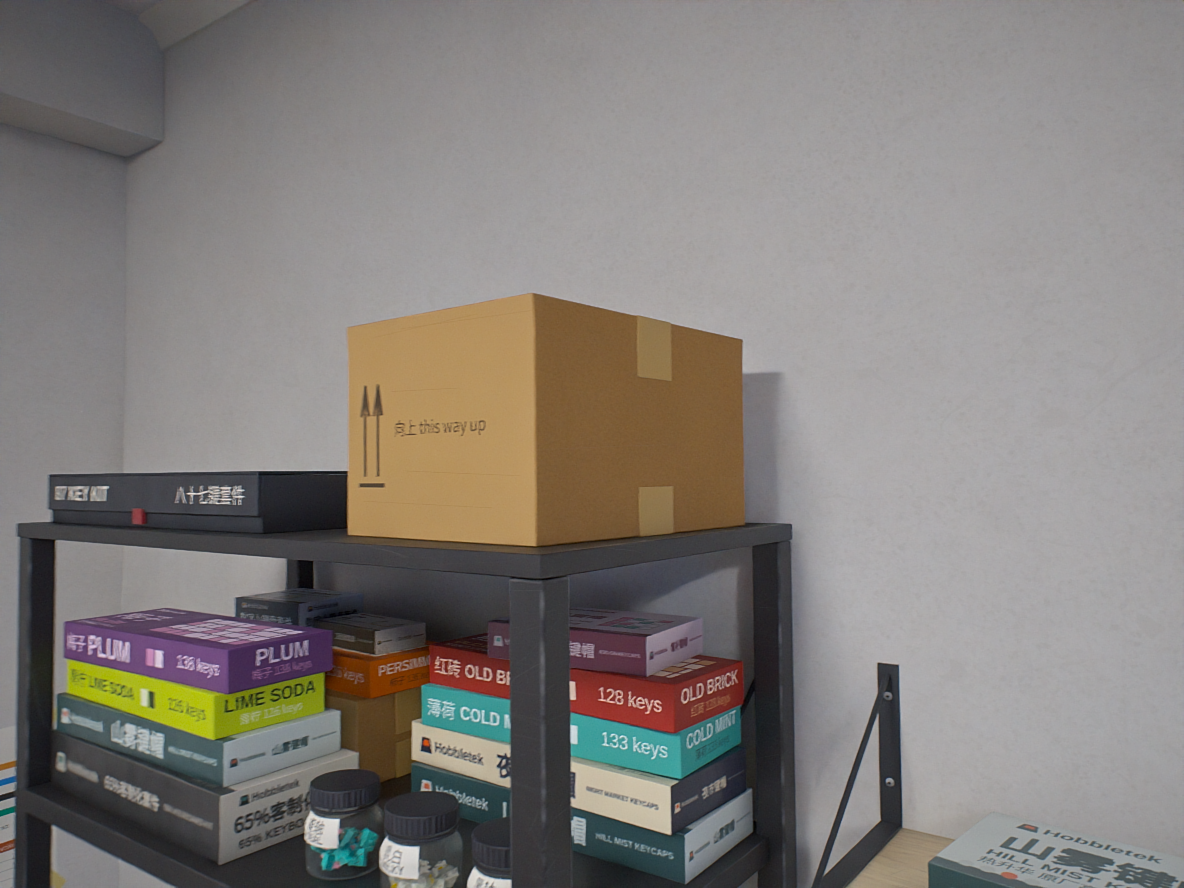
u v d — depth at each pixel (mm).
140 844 849
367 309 1297
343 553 679
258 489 791
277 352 1426
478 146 1172
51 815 960
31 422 1588
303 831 871
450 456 675
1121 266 731
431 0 1233
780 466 905
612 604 1025
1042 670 758
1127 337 727
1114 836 723
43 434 1603
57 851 1601
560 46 1093
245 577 1463
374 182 1295
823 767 870
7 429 1557
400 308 1254
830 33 886
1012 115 783
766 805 855
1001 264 786
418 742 957
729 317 944
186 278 1597
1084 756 738
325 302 1356
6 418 1556
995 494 784
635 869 785
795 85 906
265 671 869
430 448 690
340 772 821
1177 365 706
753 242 930
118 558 1703
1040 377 765
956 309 807
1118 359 730
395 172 1268
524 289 1117
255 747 851
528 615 570
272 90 1453
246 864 803
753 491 923
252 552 750
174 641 887
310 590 1238
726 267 948
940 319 815
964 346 802
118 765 921
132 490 915
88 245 1676
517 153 1130
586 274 1060
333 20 1362
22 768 1011
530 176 1116
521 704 572
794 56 908
